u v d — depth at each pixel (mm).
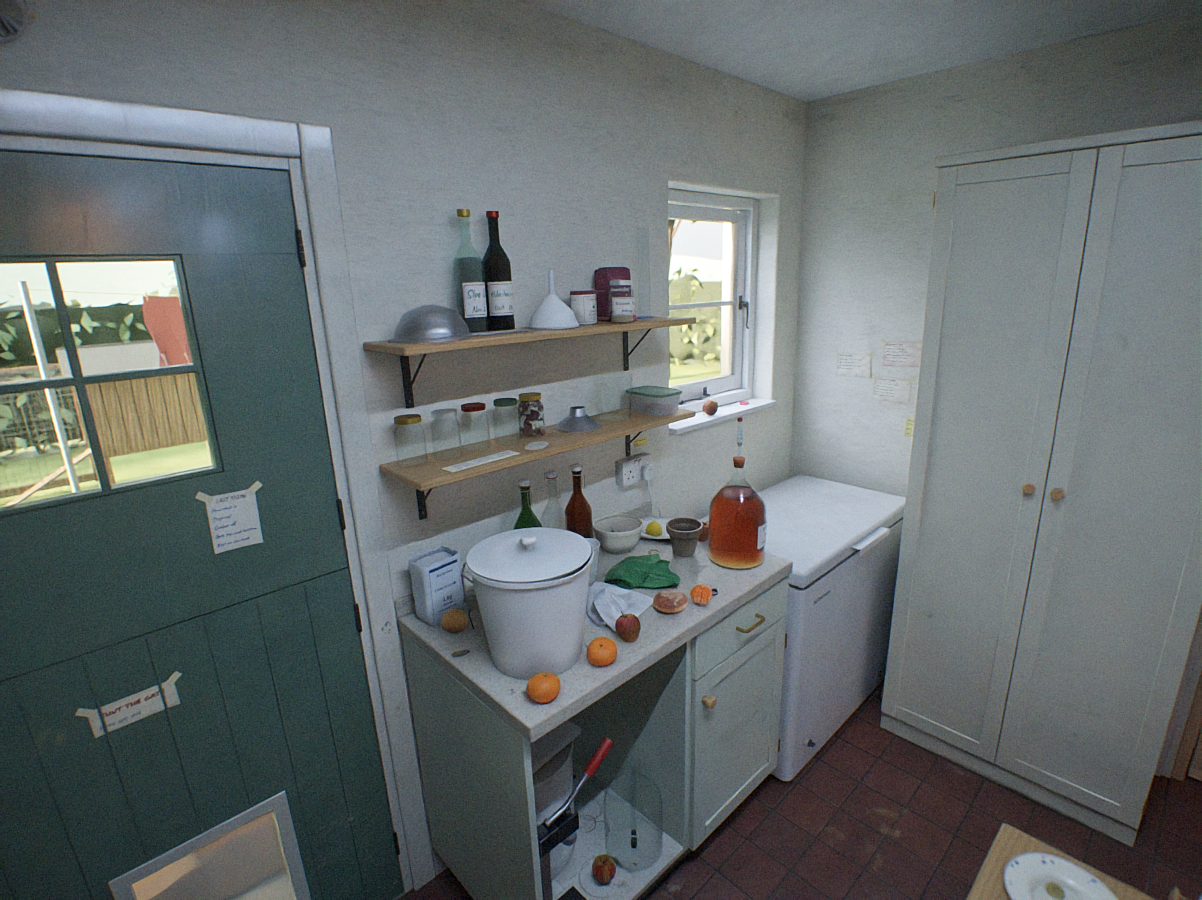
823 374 2698
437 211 1478
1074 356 1663
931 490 2032
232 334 1221
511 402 1596
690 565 1822
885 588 2391
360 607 1515
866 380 2561
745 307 2642
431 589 1507
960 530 1989
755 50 1913
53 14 953
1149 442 1584
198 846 1332
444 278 1522
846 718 2347
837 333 2613
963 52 1955
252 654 1354
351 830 1604
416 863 1751
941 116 2154
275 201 1232
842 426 2683
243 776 1380
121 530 1146
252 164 1190
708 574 1762
